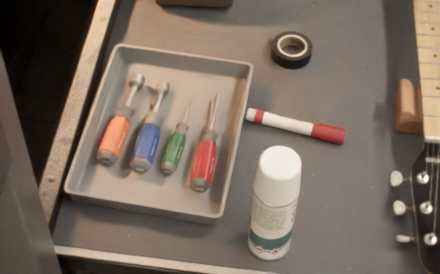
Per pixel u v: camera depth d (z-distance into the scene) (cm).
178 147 105.9
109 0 121.8
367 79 117.3
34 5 67.7
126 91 114.1
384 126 112.0
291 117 112.5
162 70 116.7
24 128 209.0
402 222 102.4
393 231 101.6
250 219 95.1
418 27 116.8
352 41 122.0
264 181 86.5
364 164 107.9
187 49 120.0
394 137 110.8
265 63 118.7
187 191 104.0
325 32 123.0
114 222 101.3
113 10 121.0
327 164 107.7
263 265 98.2
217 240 100.2
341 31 123.2
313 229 101.5
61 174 101.9
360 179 106.4
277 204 88.5
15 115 73.8
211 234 100.7
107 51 119.3
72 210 102.2
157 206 99.4
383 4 127.2
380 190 105.4
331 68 118.4
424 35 115.7
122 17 123.8
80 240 99.6
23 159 77.9
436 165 102.6
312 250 99.6
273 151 87.3
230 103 113.3
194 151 108.0
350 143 110.0
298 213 102.9
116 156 104.7
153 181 104.8
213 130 107.4
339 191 105.1
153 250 99.0
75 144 106.7
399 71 118.5
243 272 97.7
